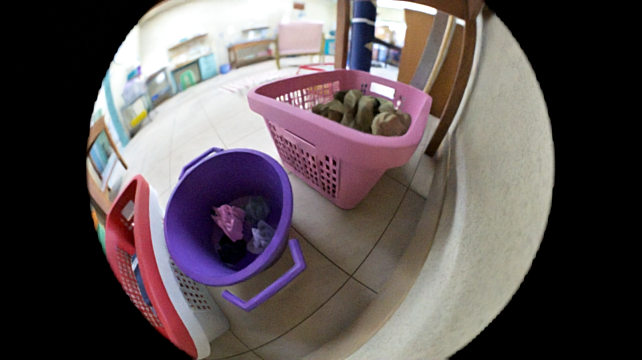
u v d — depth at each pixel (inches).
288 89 13.86
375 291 7.85
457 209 6.36
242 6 72.17
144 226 3.37
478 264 2.00
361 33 18.27
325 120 6.33
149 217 4.37
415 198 14.03
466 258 2.95
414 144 5.46
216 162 10.12
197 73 95.23
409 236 11.04
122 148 24.57
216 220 8.33
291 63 99.49
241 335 4.02
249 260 9.32
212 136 22.19
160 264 2.93
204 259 6.59
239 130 23.13
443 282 3.23
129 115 26.27
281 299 7.42
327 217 12.79
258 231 9.79
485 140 5.43
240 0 63.13
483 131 5.95
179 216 6.91
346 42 18.16
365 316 5.67
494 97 4.15
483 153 5.41
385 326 3.51
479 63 6.39
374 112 15.45
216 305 5.41
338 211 13.24
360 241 11.12
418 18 16.60
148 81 45.84
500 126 3.52
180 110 38.62
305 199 14.10
